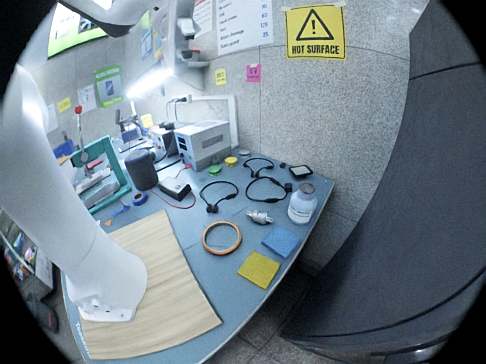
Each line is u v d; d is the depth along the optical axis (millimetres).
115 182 480
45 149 55
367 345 63
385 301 94
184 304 184
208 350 127
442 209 69
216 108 740
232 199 430
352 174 454
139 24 863
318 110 439
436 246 59
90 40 828
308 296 611
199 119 881
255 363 395
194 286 215
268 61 455
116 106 1816
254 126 642
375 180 402
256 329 583
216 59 584
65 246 77
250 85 553
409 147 199
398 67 209
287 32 354
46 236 52
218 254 278
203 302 192
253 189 465
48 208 60
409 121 208
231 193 452
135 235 295
